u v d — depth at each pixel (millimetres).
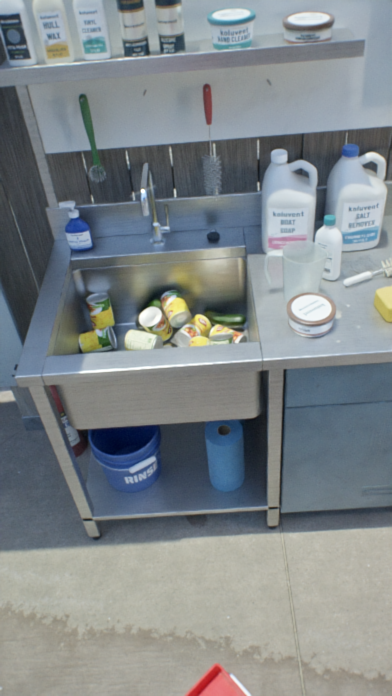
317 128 1692
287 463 1763
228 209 1858
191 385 1582
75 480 1825
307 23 1384
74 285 1862
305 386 1529
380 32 1522
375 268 1685
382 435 1682
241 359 1448
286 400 1566
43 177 1766
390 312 1485
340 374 1502
